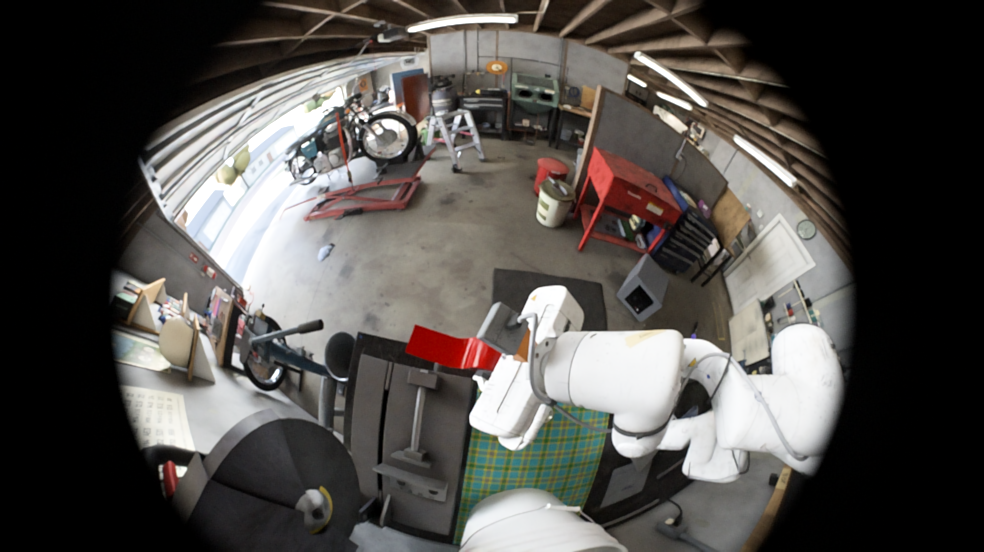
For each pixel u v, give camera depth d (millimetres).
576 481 394
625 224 1705
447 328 1531
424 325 1539
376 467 321
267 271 1809
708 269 1445
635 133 913
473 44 1096
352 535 155
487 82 1986
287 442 110
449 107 2274
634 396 118
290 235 2054
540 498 316
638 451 124
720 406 74
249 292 1673
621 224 1657
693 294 1662
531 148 2657
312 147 1120
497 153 2532
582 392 160
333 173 1804
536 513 232
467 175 2268
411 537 273
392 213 2018
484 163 2396
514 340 199
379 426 410
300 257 1850
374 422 412
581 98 1890
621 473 378
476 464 438
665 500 228
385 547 166
